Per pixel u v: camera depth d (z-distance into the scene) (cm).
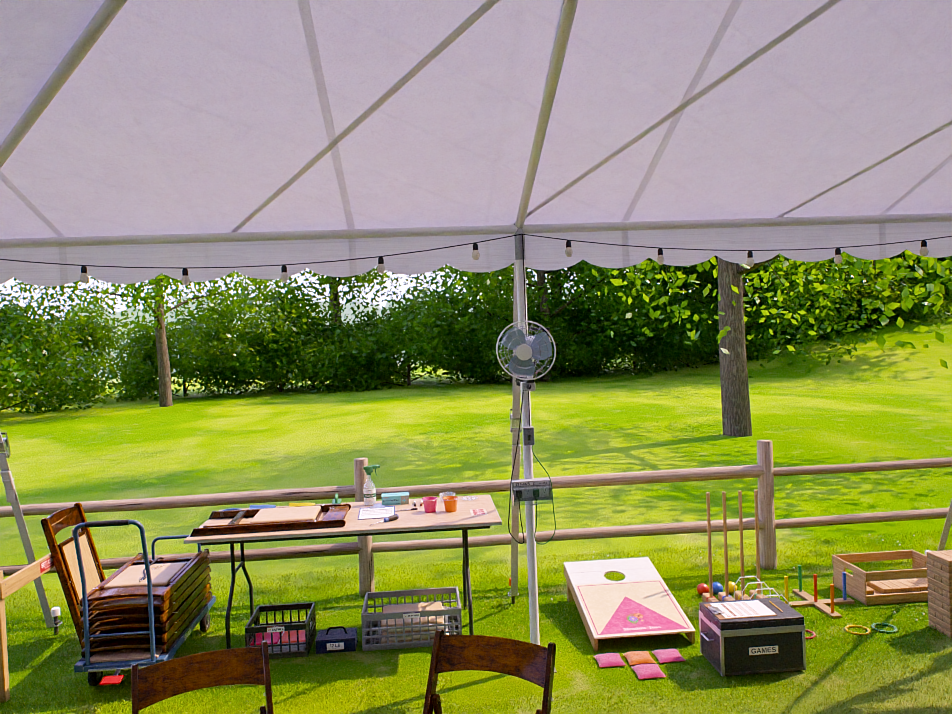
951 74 309.9
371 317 3152.3
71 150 322.7
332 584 565.6
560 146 343.3
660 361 3116.5
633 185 380.7
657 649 430.6
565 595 519.1
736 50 290.2
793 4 268.9
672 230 420.1
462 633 465.2
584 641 445.8
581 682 393.5
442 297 3119.3
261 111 304.3
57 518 464.0
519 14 262.3
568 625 471.4
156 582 423.9
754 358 3093.7
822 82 310.8
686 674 397.9
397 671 415.2
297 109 304.4
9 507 524.4
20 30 243.0
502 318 2881.3
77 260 394.6
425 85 295.1
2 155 315.8
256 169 343.9
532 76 294.5
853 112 331.4
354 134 322.9
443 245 410.0
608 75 297.6
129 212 374.1
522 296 407.7
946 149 365.4
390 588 551.8
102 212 372.5
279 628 437.8
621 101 314.7
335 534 431.3
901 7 273.1
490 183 369.8
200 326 2866.8
